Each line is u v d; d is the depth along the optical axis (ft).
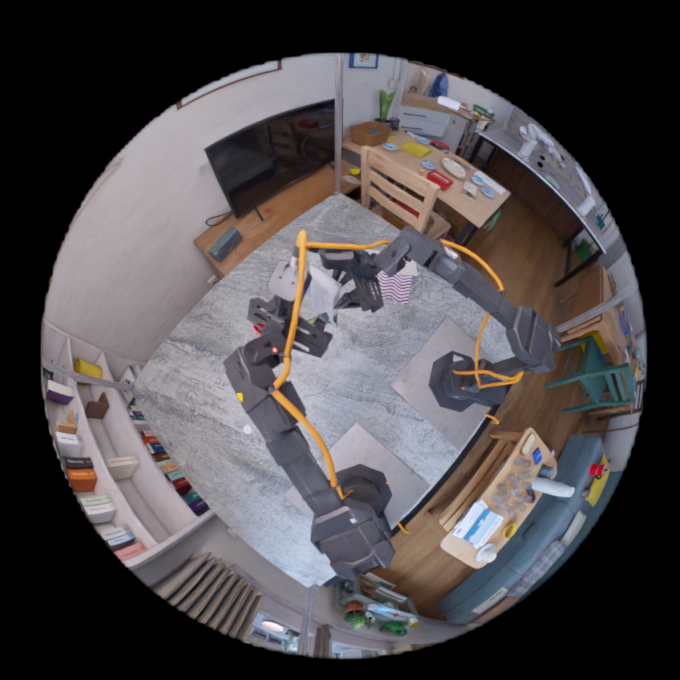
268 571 2.859
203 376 2.469
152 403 2.364
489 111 4.216
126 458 1.970
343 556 0.850
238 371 0.859
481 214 3.121
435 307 2.722
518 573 2.481
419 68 3.416
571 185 3.680
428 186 2.361
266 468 2.266
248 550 3.057
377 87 2.476
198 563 1.599
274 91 1.708
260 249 2.866
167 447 2.251
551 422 4.700
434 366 2.498
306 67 1.353
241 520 2.103
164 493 2.114
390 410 2.439
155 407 2.355
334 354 2.562
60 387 1.163
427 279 2.809
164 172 1.805
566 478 3.525
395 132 3.742
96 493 1.195
